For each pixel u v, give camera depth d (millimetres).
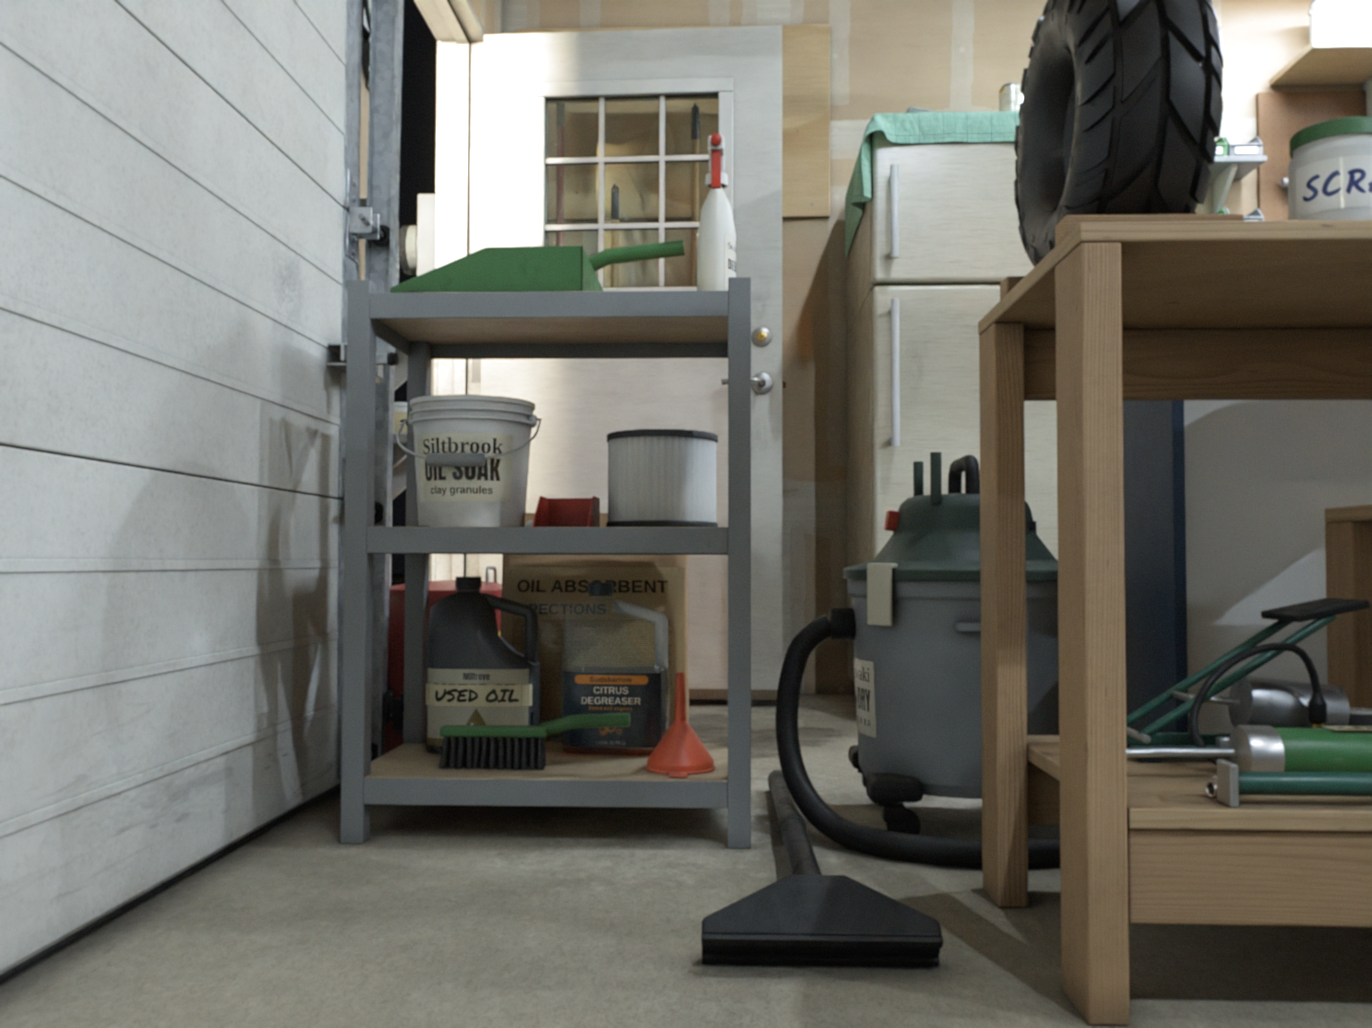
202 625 1553
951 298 2984
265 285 1762
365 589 1735
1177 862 1059
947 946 1269
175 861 1473
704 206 1874
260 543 1746
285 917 1367
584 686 1929
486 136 3494
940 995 1126
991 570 1449
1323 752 1155
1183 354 1472
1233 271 1187
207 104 1565
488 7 3599
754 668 3375
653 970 1193
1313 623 1314
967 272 2985
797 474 3723
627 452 1830
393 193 2207
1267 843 1057
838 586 3704
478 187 3544
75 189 1252
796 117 3747
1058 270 1152
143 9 1394
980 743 1705
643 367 3432
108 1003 1100
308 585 1942
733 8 3787
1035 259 1351
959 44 3752
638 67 3467
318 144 1983
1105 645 1064
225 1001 1106
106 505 1317
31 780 1172
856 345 3392
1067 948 1118
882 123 2988
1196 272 1191
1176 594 1647
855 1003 1105
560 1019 1064
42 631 1193
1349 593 1438
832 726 2967
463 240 3527
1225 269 1179
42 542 1194
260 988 1140
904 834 1636
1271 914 1054
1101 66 1145
